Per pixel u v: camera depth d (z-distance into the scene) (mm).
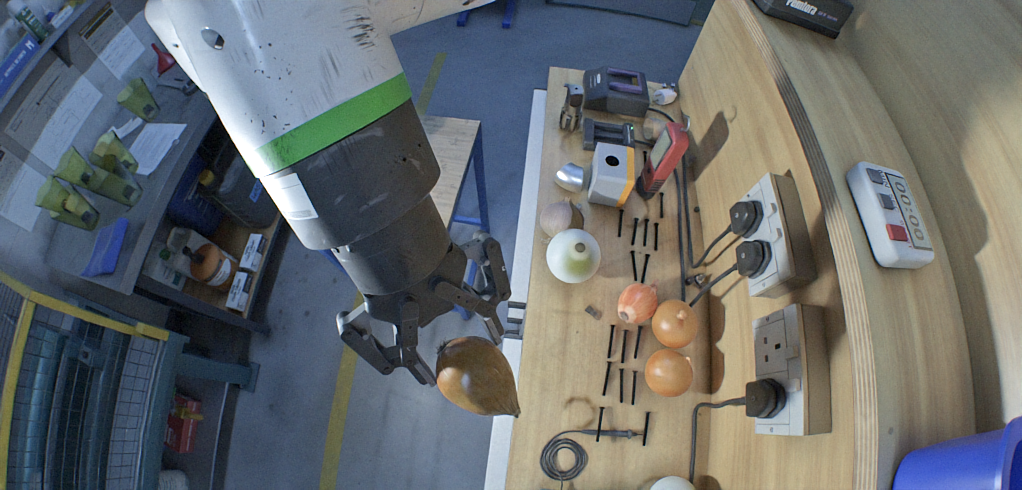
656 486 449
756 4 271
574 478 497
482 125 1912
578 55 2169
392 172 171
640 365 564
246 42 109
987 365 113
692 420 523
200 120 866
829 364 293
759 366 368
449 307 273
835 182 181
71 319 760
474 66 2116
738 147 529
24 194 584
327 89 134
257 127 133
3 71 343
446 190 886
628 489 487
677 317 514
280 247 1638
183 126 862
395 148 169
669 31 2346
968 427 111
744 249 398
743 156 514
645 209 675
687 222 659
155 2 261
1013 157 94
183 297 940
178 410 874
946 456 82
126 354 801
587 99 742
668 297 608
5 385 293
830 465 253
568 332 587
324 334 1476
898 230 145
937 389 125
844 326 280
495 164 1807
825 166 189
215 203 1223
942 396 123
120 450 651
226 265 1251
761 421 340
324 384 1393
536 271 627
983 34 95
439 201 874
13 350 324
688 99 739
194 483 1038
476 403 279
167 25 287
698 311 597
